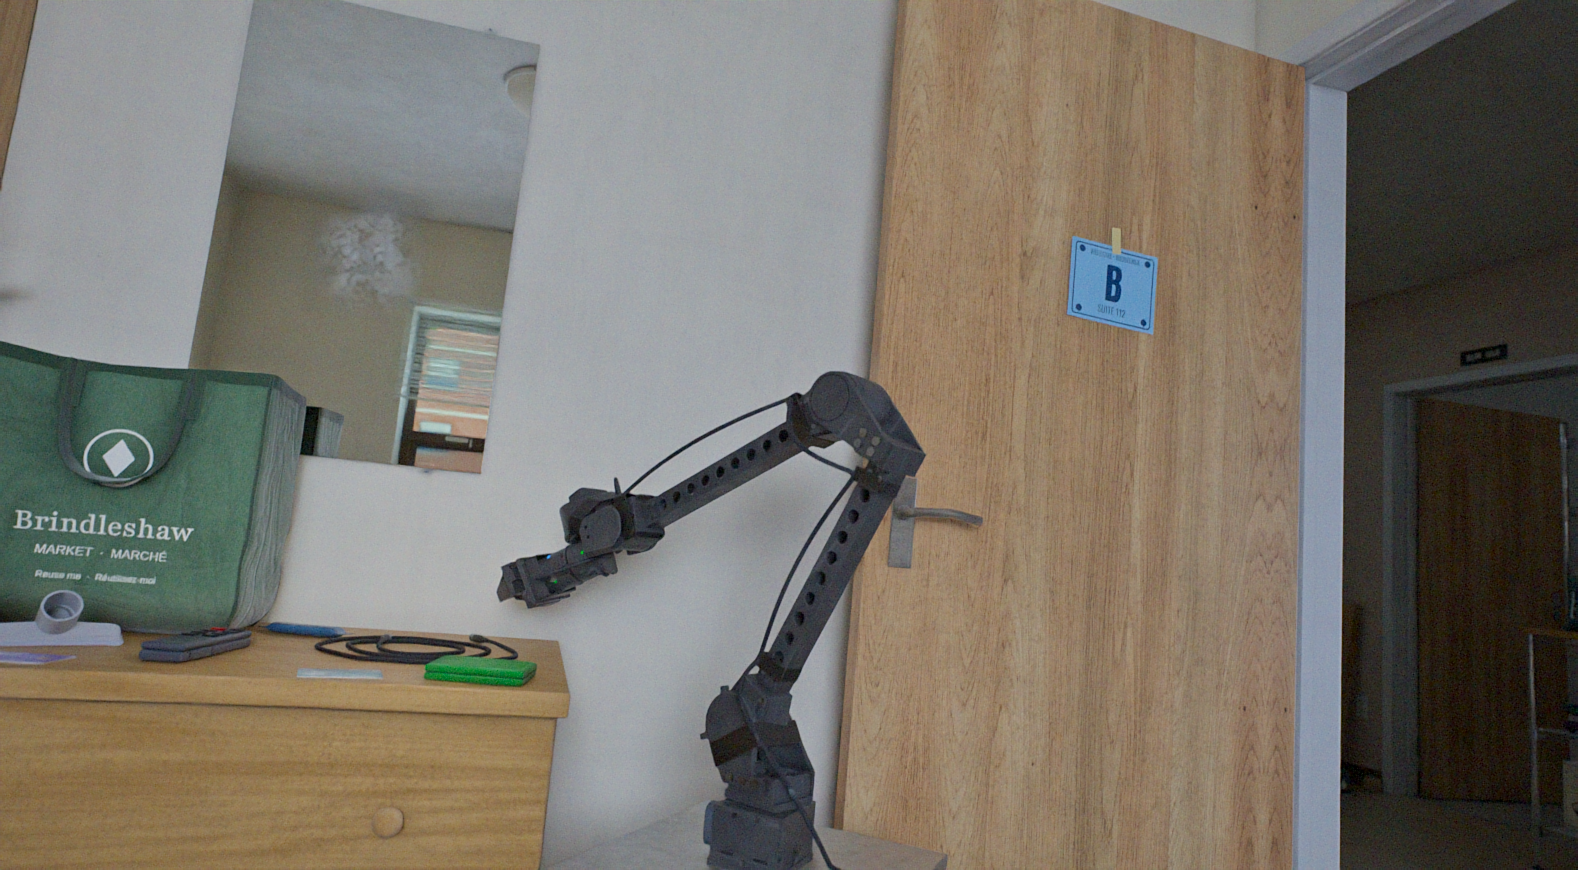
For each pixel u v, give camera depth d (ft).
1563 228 12.567
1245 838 5.377
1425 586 15.034
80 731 2.916
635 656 4.984
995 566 5.030
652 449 5.123
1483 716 15.026
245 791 3.025
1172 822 5.230
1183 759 5.294
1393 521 15.185
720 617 5.135
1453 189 11.675
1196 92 5.809
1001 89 5.345
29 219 4.395
